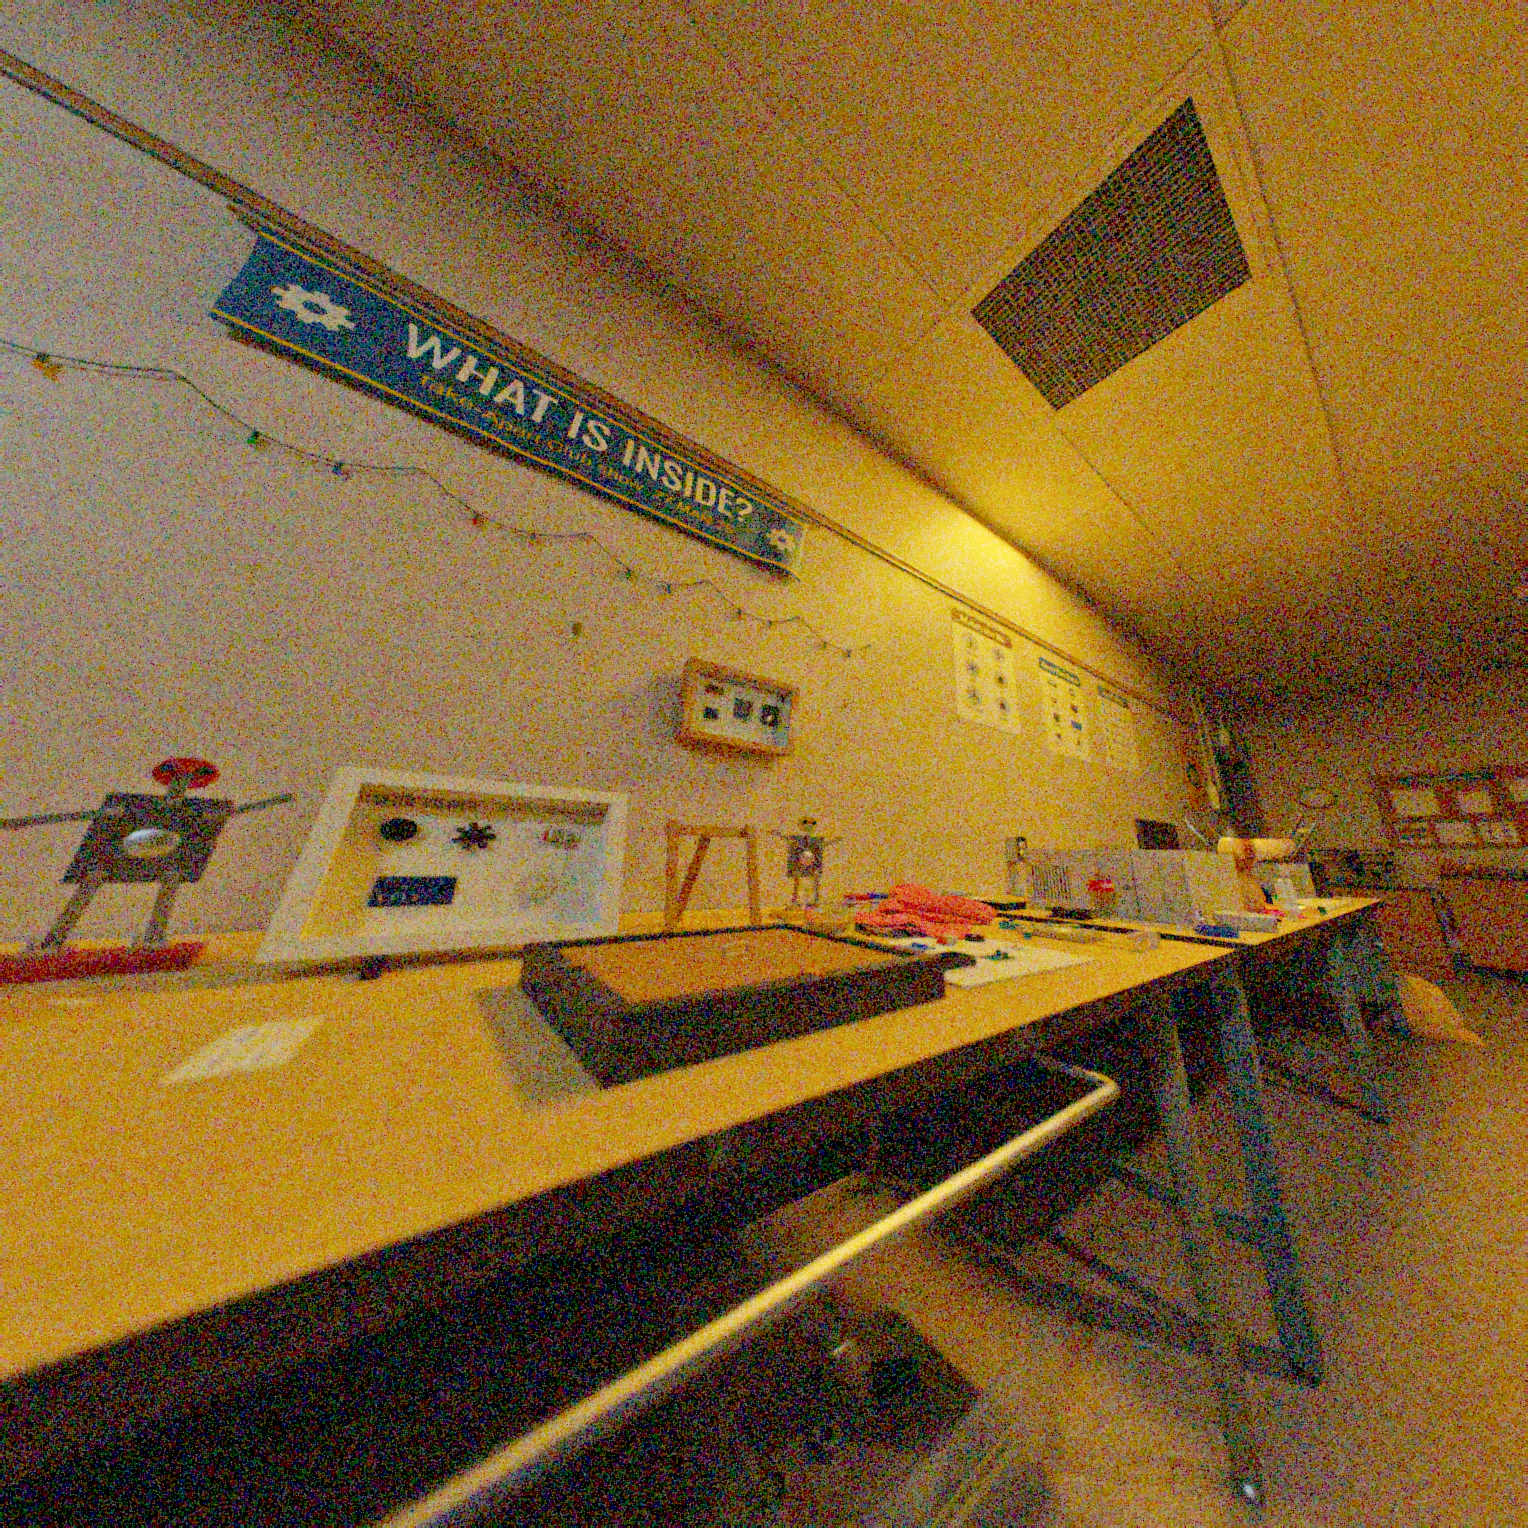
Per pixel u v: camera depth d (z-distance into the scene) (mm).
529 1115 220
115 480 643
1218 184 1125
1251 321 1407
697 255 1293
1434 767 3817
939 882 1479
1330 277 1297
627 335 1221
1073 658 2520
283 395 772
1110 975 530
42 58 691
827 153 1097
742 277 1339
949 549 1989
